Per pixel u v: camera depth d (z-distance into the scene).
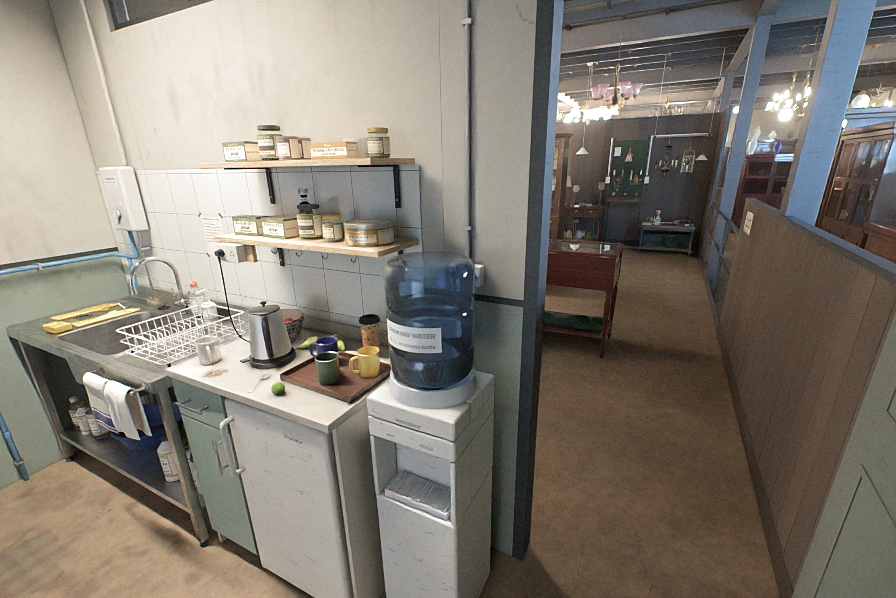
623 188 7.738
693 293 5.294
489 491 1.528
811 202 2.344
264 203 1.833
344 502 1.335
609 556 1.781
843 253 1.515
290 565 1.593
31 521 2.016
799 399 1.725
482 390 1.313
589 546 1.829
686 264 6.786
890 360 0.940
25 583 1.710
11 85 2.053
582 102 12.282
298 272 1.866
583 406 2.882
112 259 2.532
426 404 1.202
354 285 1.732
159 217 2.242
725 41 6.364
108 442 2.272
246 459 1.502
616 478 2.220
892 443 0.878
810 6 4.620
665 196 7.832
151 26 1.834
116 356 1.773
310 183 1.675
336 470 1.316
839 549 1.023
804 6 4.642
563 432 2.608
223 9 1.620
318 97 1.539
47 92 2.172
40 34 2.119
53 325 2.056
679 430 2.606
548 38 1.131
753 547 1.810
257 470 1.489
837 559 1.025
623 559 1.766
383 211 1.551
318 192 1.670
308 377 1.469
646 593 1.625
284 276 1.917
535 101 1.194
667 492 2.119
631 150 7.491
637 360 3.535
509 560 1.772
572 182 8.525
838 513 1.059
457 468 1.209
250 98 1.694
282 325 1.573
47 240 2.254
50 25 2.147
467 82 1.253
